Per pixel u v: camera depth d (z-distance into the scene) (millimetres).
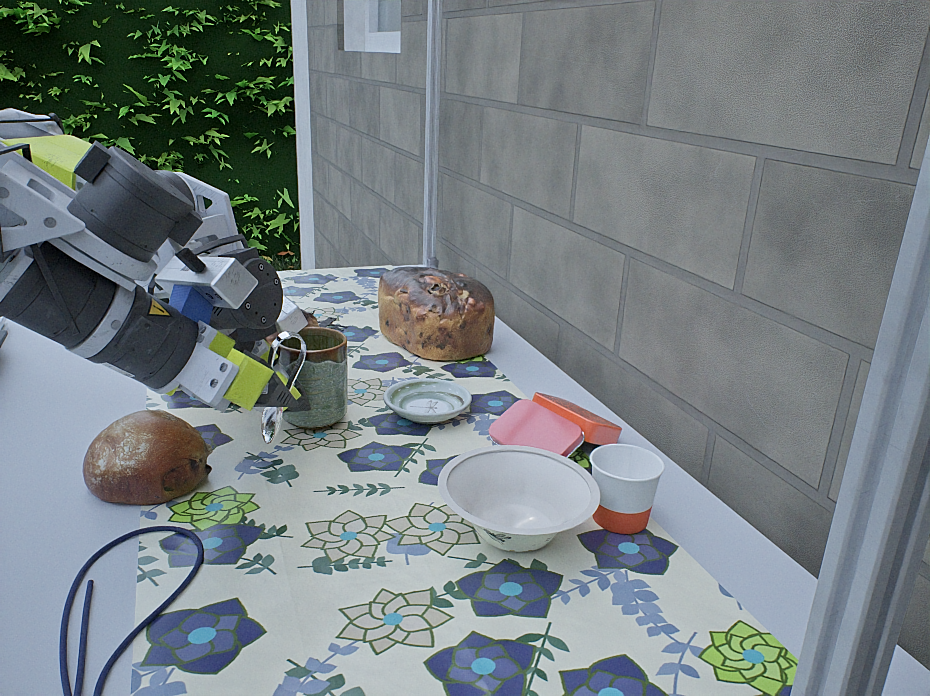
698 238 764
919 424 221
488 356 1013
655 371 855
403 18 1600
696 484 724
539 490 650
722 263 734
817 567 656
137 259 459
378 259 1986
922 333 216
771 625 545
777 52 646
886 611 251
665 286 823
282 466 722
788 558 621
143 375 494
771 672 502
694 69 747
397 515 653
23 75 4452
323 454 747
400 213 1755
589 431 751
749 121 684
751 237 694
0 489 670
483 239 1296
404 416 799
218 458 732
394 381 921
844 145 591
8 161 451
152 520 633
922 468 234
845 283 601
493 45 1186
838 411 619
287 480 699
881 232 567
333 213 2486
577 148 972
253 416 818
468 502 624
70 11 4513
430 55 1299
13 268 424
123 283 457
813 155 620
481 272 1318
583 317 997
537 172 1084
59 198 459
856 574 246
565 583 577
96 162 440
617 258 907
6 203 406
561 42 987
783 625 546
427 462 740
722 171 722
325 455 745
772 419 690
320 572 578
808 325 640
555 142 1026
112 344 468
